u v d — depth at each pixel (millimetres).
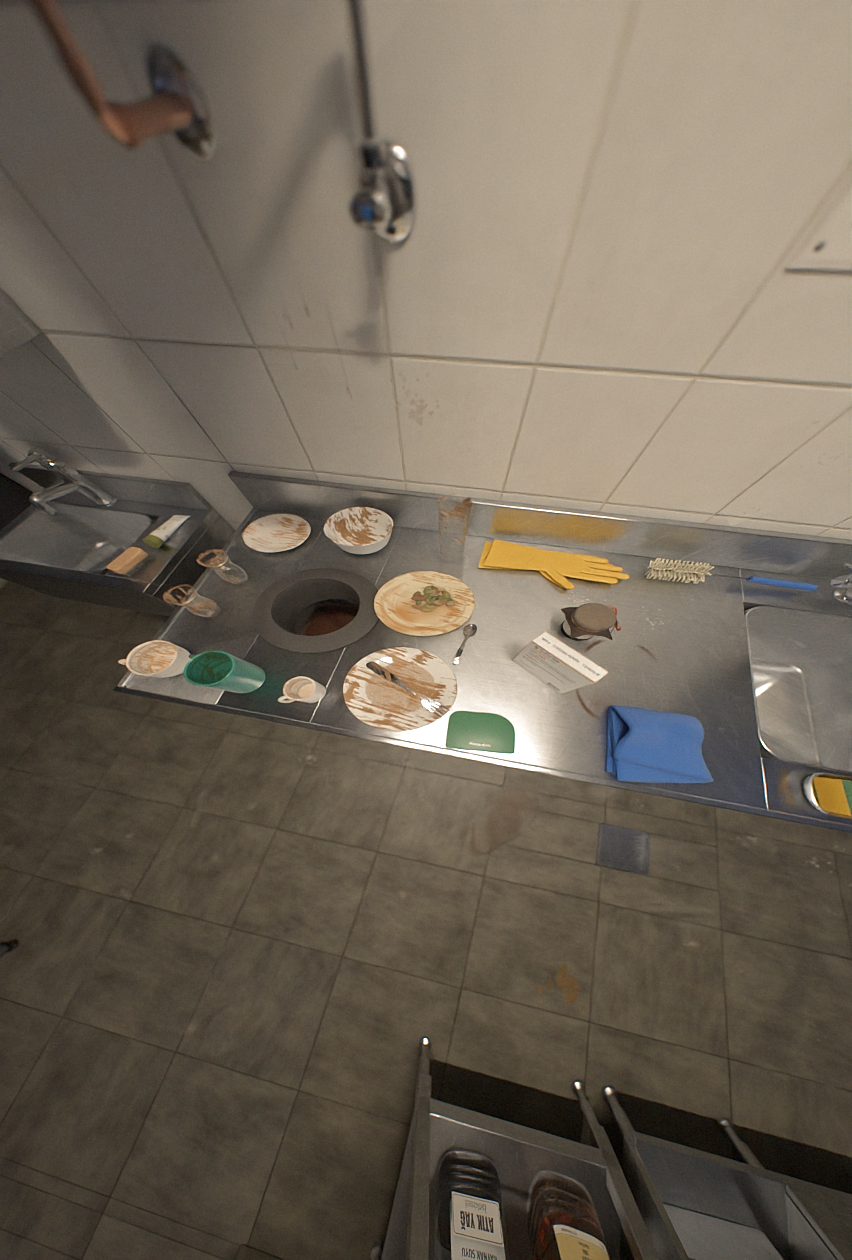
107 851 1184
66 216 317
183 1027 980
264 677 538
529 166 243
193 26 215
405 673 535
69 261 352
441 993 999
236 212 294
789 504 482
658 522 547
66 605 1666
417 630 560
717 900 1083
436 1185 721
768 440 400
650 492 506
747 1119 877
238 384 455
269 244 310
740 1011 968
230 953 1052
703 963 1016
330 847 1174
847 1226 672
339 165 259
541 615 586
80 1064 950
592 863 1138
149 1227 822
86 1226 825
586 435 436
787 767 467
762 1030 950
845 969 1003
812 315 291
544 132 229
